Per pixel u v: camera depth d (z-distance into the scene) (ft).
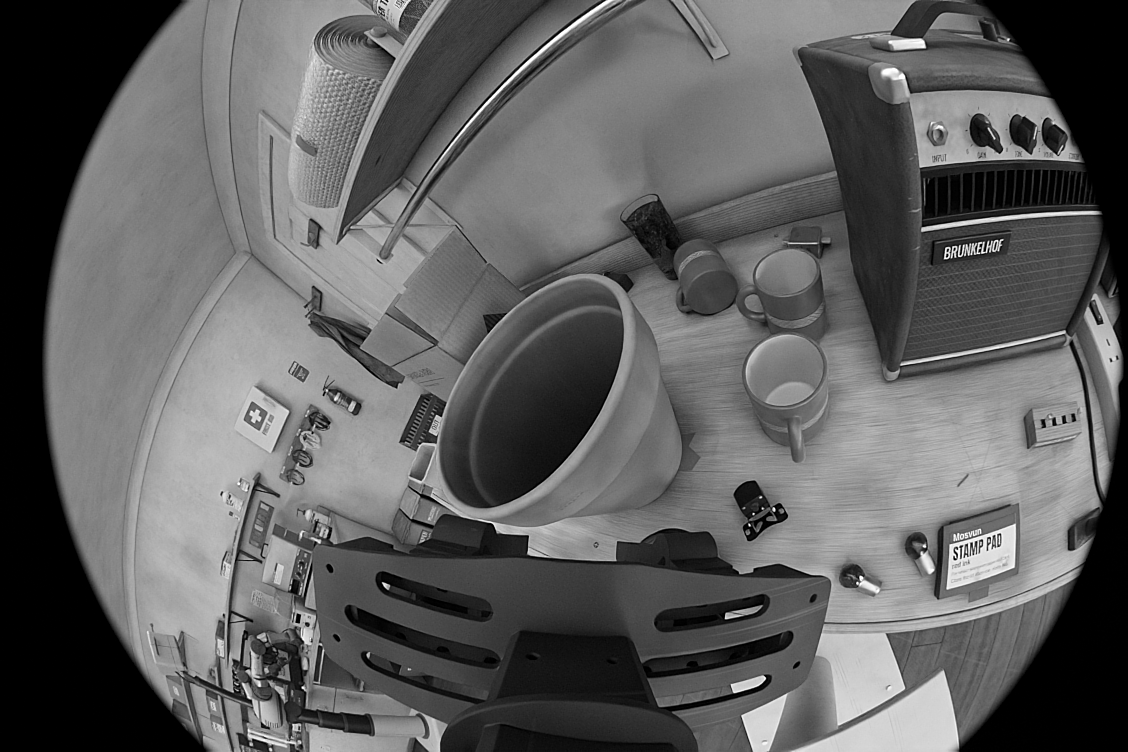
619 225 1.968
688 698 2.003
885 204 0.402
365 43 0.648
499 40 0.950
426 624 0.166
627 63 1.027
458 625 0.169
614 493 0.757
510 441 1.201
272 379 4.254
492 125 1.491
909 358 0.617
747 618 0.175
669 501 1.073
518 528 1.460
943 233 0.304
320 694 1.837
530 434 1.277
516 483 1.050
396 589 5.287
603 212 1.910
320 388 5.104
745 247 1.533
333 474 5.013
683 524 0.984
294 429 4.513
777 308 0.940
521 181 1.839
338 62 0.588
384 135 1.023
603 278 0.865
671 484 1.110
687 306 1.494
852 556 0.549
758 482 0.897
